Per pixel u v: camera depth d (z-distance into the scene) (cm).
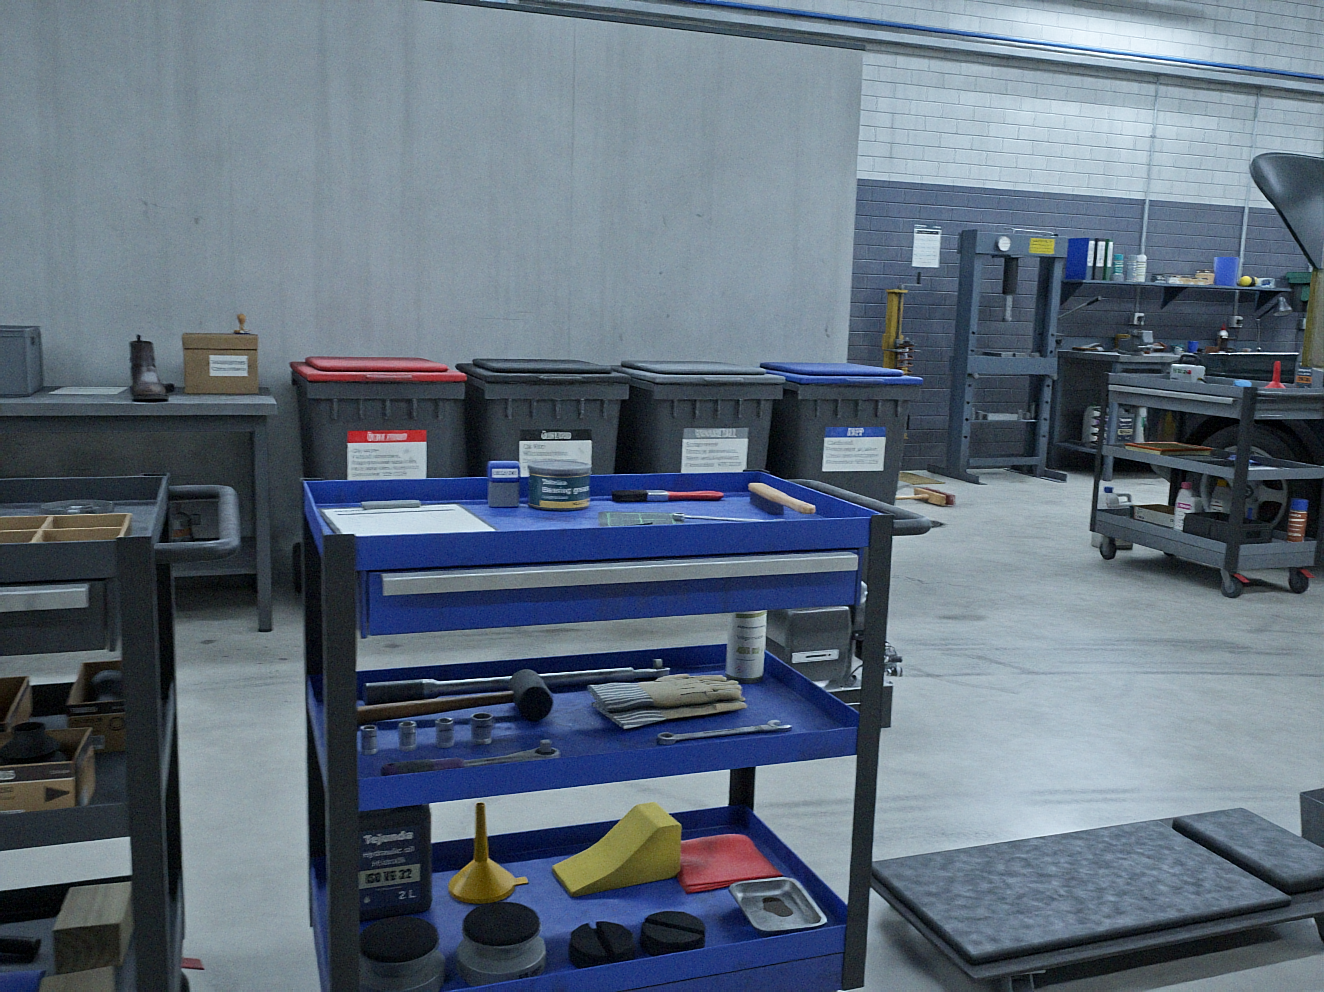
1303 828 271.9
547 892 199.3
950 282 862.7
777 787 295.6
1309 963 222.5
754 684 209.8
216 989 203.3
